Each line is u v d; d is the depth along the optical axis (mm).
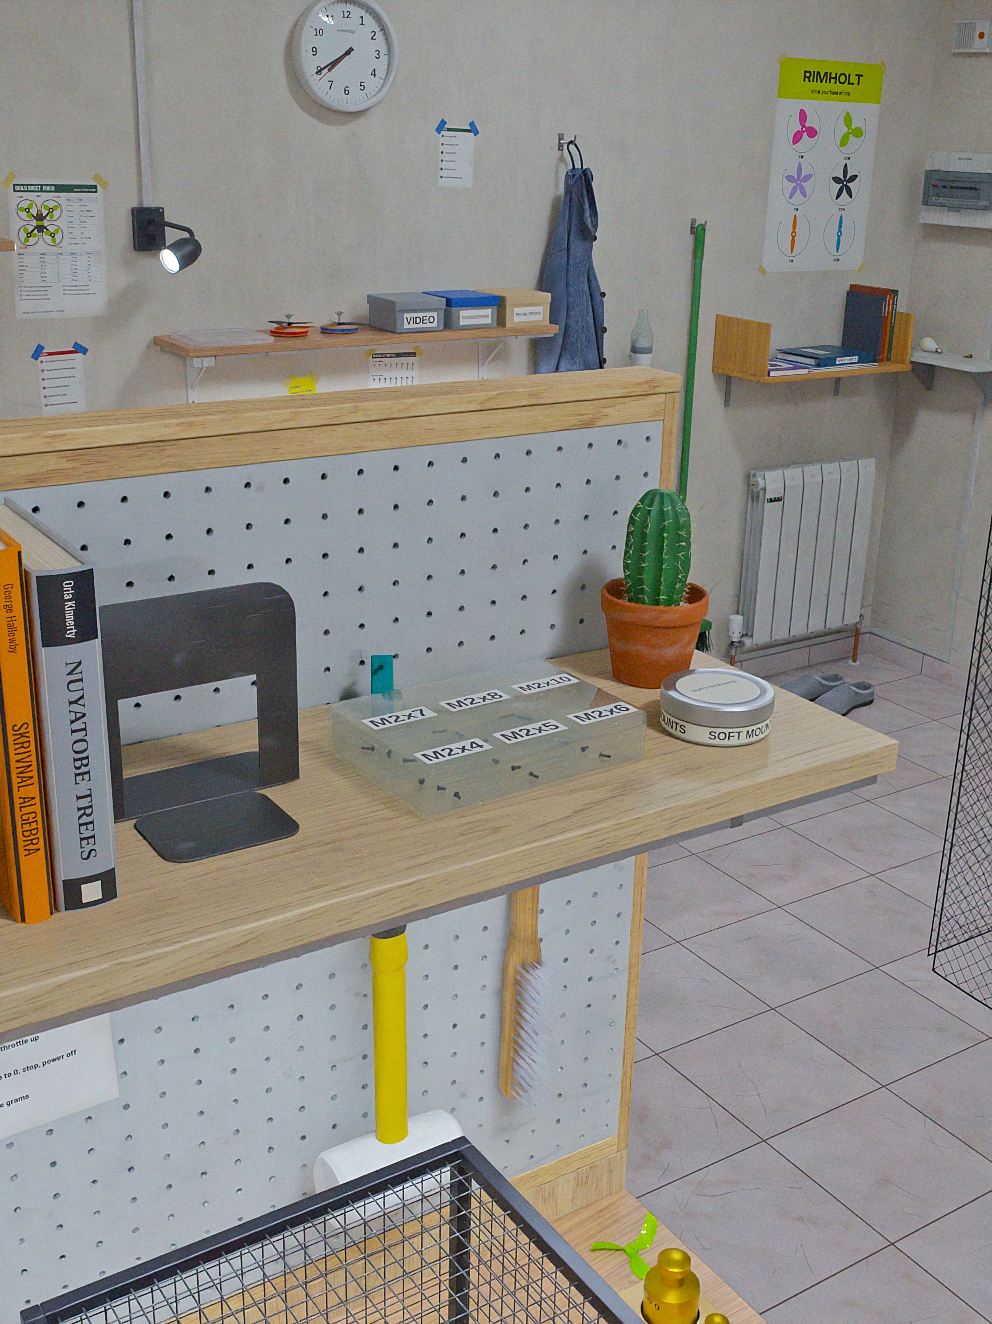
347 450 899
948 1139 2675
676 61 3994
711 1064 2873
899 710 4646
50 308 3289
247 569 892
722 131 4149
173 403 3513
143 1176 983
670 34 3957
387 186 3644
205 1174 1012
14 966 647
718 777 852
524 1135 1175
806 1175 2574
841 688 4612
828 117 4342
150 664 762
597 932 1149
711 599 4681
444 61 3625
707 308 4313
